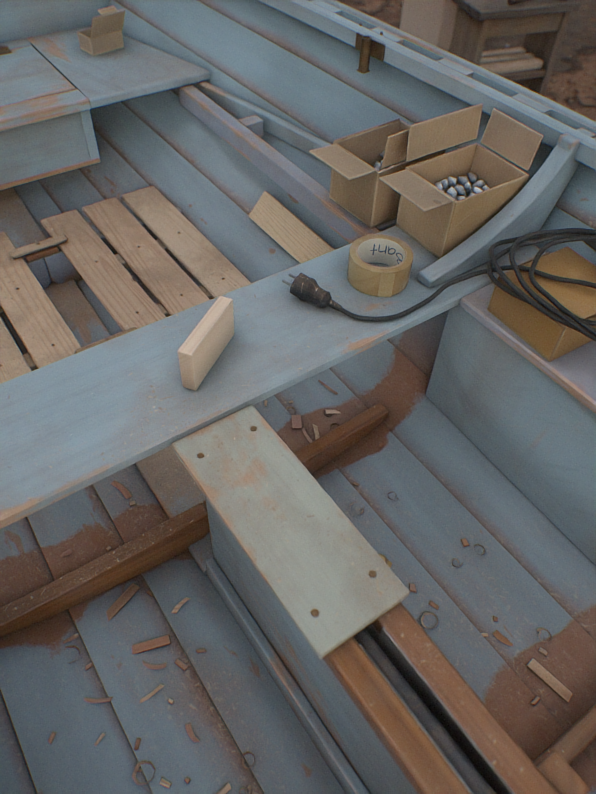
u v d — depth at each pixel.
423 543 1.154
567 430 0.980
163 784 0.898
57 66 1.534
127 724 0.943
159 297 1.326
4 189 1.642
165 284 1.353
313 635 0.676
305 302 1.008
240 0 1.482
